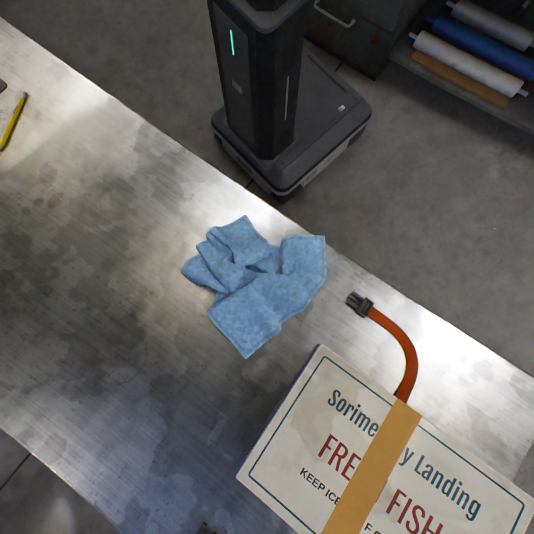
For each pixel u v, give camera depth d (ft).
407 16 5.906
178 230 3.267
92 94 3.562
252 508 2.791
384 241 6.247
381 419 2.460
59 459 2.881
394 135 6.672
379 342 3.038
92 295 3.147
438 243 6.229
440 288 6.063
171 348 3.043
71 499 5.468
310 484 2.383
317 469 2.400
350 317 3.084
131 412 2.941
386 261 6.170
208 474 2.841
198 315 3.100
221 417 2.923
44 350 3.054
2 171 3.396
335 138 5.872
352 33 6.178
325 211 6.377
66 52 7.073
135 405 2.952
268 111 4.595
